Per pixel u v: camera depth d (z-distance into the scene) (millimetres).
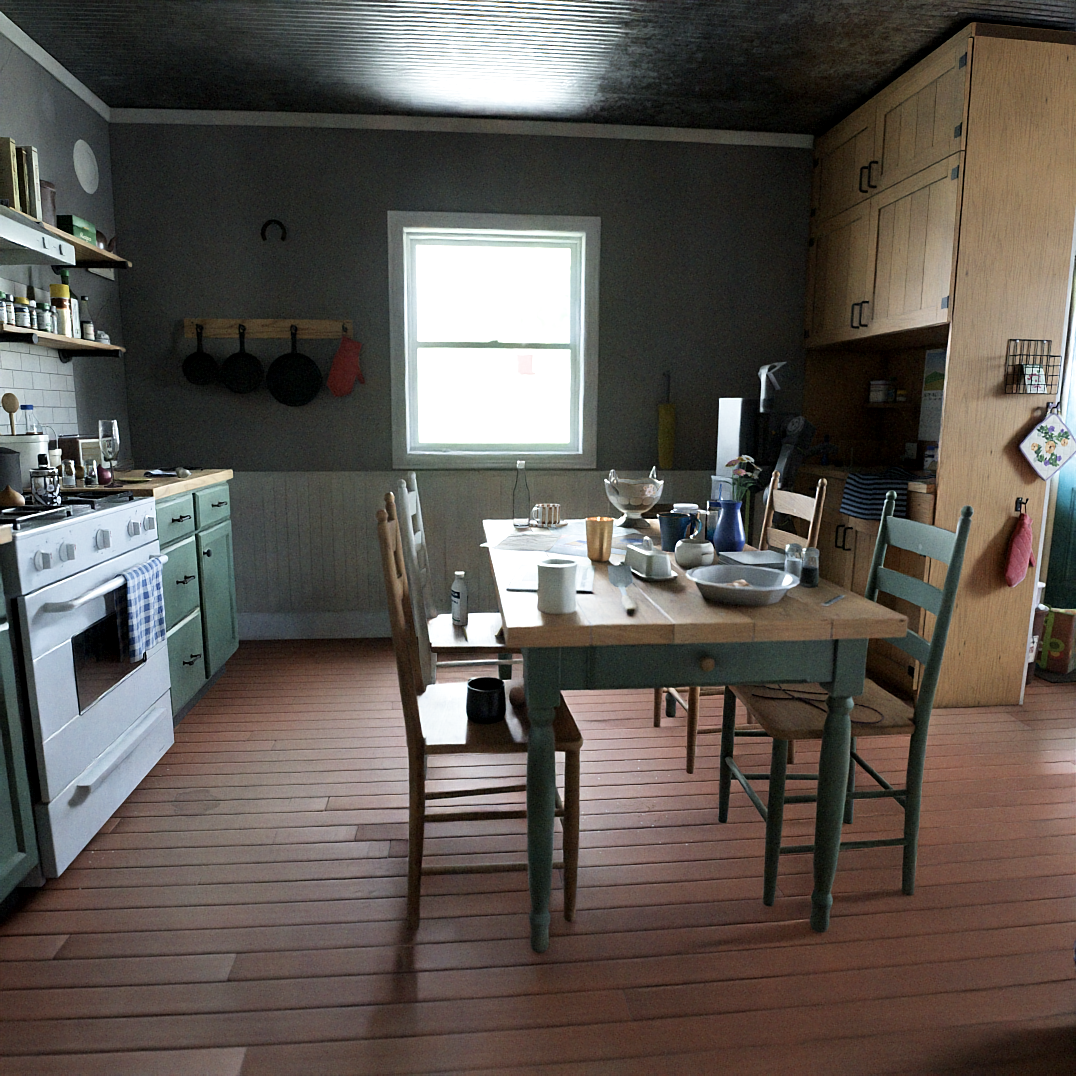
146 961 1533
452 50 2811
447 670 3340
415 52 2828
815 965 1537
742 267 3713
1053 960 1538
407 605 1851
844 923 1667
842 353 3812
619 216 3616
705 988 1476
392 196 3503
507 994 1460
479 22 2617
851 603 1549
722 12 2521
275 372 3551
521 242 3694
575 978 1504
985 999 1436
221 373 3489
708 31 2648
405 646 1536
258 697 3003
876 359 3835
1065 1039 1334
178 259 3459
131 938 1601
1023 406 2734
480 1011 1417
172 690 2492
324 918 1680
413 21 2603
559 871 1867
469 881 1822
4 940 1582
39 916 1663
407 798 2220
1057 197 2614
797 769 2411
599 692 3085
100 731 1944
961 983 1480
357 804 2182
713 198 3643
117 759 1975
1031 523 2814
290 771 2380
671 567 1911
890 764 2442
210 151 3394
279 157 3427
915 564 2865
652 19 2583
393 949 1583
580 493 3828
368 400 3650
